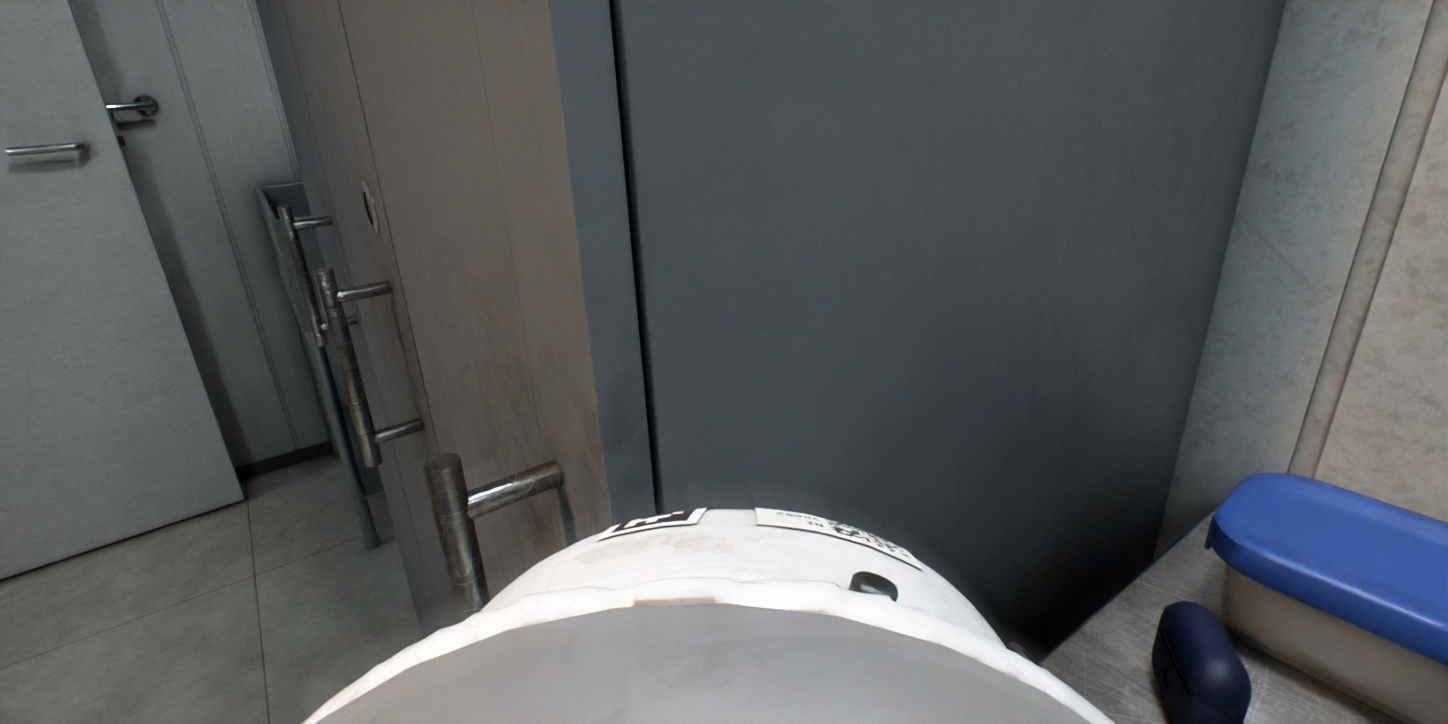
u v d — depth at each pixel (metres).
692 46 0.185
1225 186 0.421
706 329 0.215
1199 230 0.417
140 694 1.358
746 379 0.231
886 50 0.227
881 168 0.241
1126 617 0.391
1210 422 0.488
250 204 1.891
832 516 0.281
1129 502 0.478
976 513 0.353
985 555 0.372
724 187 0.204
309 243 1.471
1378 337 0.402
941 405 0.305
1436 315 0.379
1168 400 0.467
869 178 0.239
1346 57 0.384
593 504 0.228
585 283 0.189
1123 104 0.324
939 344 0.291
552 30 0.165
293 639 1.476
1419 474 0.402
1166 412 0.471
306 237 1.464
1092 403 0.397
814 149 0.220
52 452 1.674
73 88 1.526
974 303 0.298
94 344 1.667
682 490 0.229
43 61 1.487
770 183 0.214
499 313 0.266
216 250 1.875
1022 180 0.293
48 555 1.723
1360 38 0.377
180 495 1.862
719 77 0.193
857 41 0.218
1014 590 0.407
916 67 0.237
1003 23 0.257
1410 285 0.385
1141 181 0.356
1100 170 0.329
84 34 1.613
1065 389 0.372
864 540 0.084
